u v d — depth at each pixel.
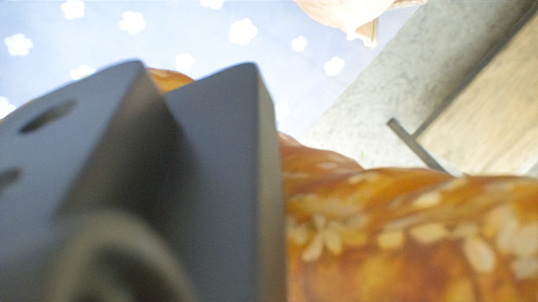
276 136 0.052
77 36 0.369
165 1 0.379
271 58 0.446
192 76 0.426
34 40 0.359
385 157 1.857
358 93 1.607
